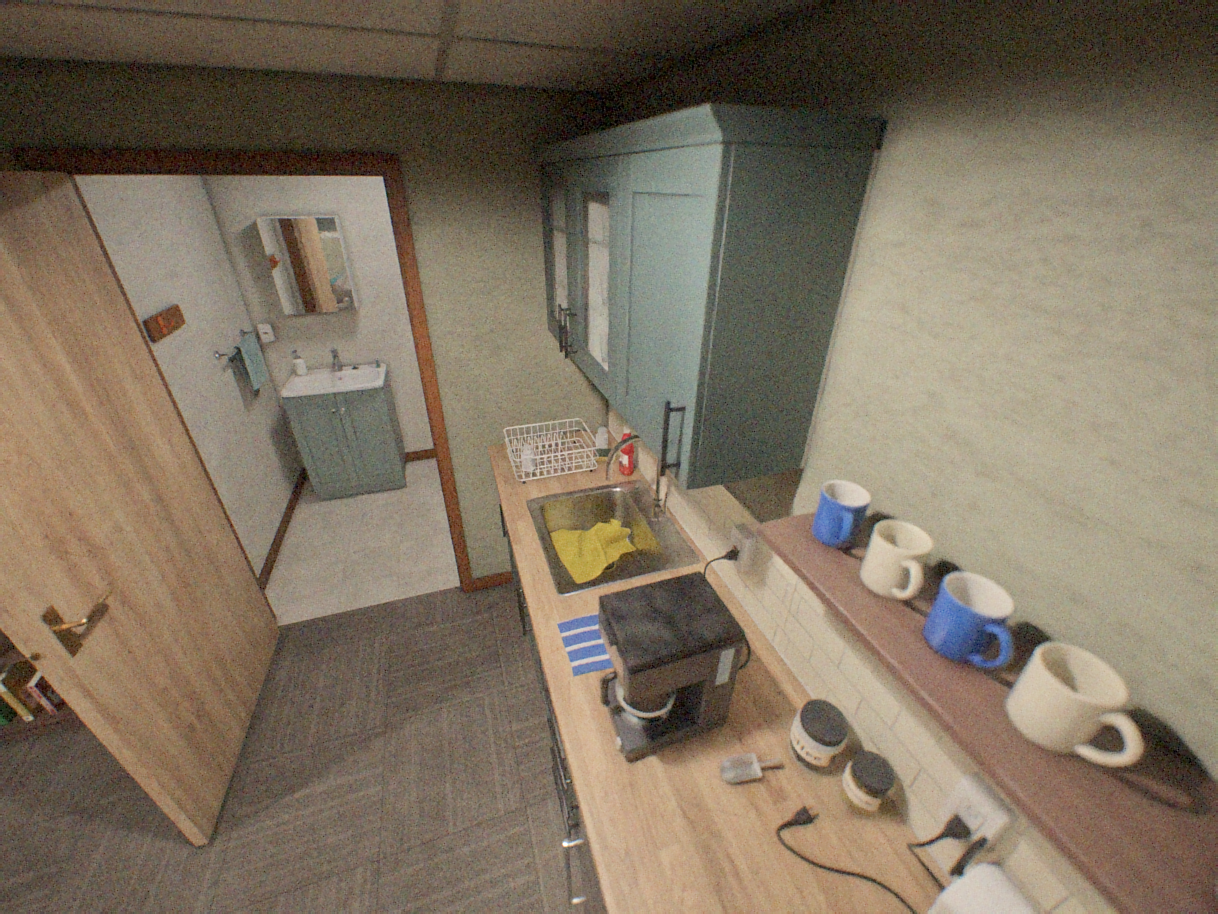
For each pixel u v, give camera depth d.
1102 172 0.535
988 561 0.727
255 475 2.817
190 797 1.582
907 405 0.819
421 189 1.749
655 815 0.949
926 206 0.734
